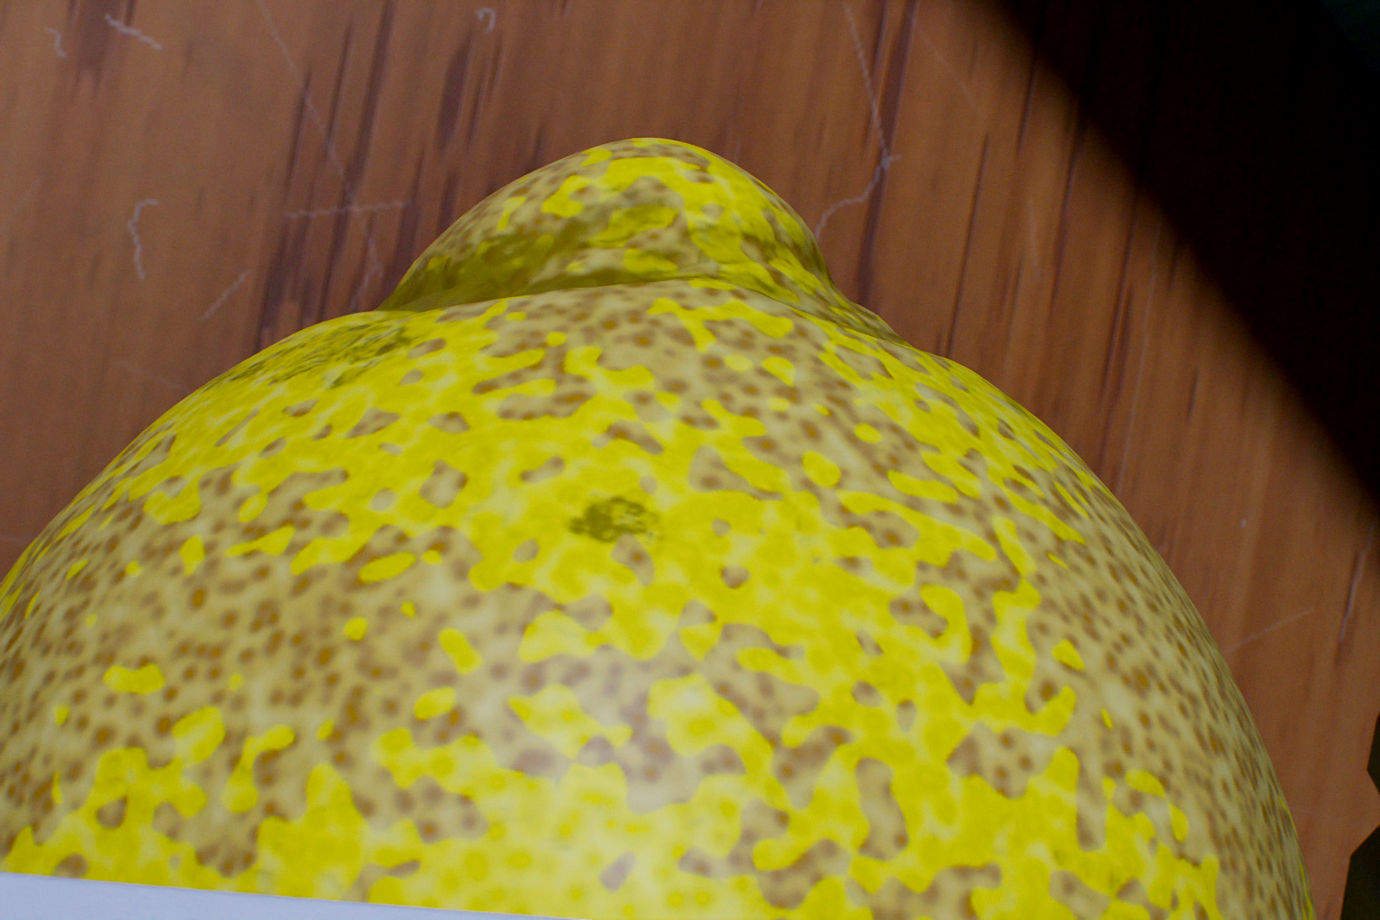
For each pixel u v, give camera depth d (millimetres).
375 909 62
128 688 99
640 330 107
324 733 94
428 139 155
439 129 155
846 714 95
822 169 162
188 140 151
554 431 101
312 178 153
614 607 95
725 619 96
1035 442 115
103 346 150
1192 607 119
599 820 91
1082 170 166
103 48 149
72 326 149
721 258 117
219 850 94
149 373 151
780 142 161
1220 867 103
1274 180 170
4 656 106
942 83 164
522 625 95
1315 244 171
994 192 165
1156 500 169
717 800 92
